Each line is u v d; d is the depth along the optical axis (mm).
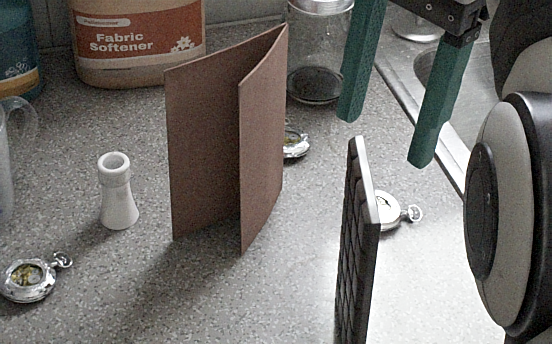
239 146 696
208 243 785
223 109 732
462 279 753
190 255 773
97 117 927
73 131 909
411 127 916
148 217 810
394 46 1032
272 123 750
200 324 714
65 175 855
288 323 715
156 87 970
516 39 272
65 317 719
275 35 727
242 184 722
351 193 625
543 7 267
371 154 882
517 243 229
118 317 719
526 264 228
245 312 724
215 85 711
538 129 234
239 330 709
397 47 1031
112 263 765
